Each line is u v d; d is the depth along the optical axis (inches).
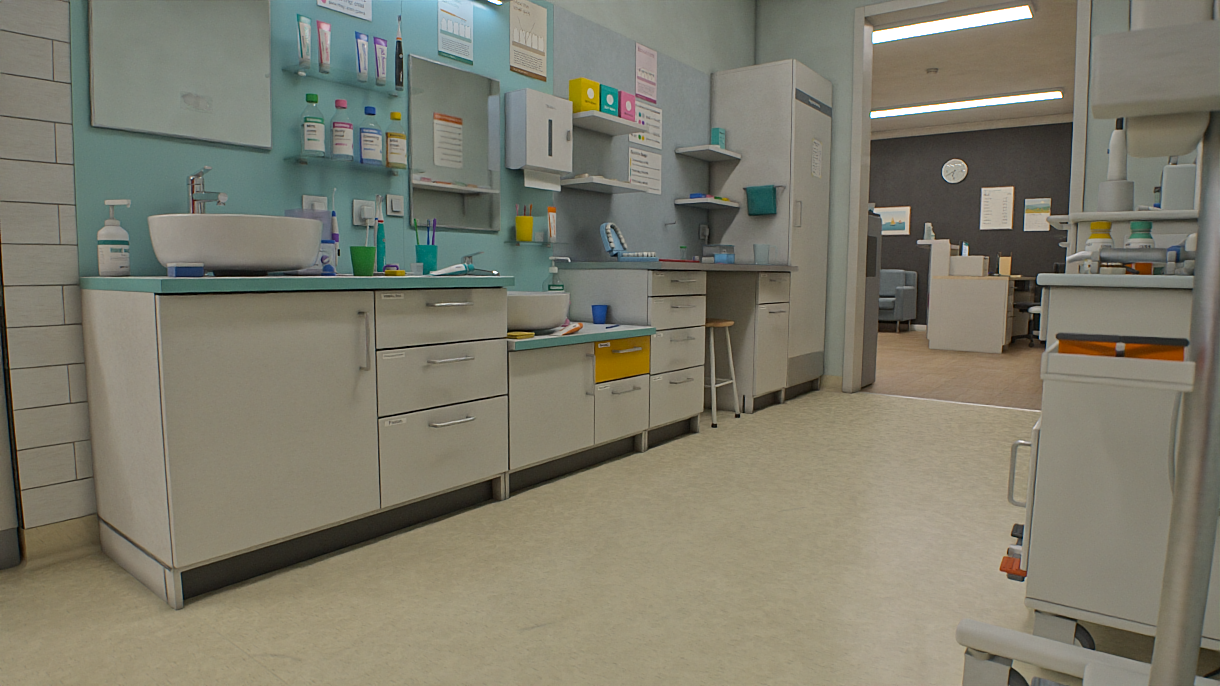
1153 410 44.20
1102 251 46.29
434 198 100.86
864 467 104.79
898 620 57.78
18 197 62.72
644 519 82.31
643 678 49.51
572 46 122.91
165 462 56.69
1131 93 25.16
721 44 165.06
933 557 70.88
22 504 64.49
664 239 150.57
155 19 70.21
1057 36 215.09
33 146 63.32
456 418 80.65
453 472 80.82
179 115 72.95
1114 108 25.99
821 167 164.48
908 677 49.32
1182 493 29.34
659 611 59.63
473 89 105.11
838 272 170.62
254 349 61.37
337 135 84.74
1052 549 48.41
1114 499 45.89
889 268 375.12
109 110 67.64
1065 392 47.29
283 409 63.91
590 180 117.25
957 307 269.24
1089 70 135.47
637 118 139.64
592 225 130.82
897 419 139.95
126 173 69.81
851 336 169.30
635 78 138.37
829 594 62.76
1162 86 24.54
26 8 61.81
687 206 157.14
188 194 72.28
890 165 370.43
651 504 87.72
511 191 113.68
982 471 102.37
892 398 163.99
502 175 111.85
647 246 145.64
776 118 152.93
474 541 75.04
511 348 86.37
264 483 62.87
